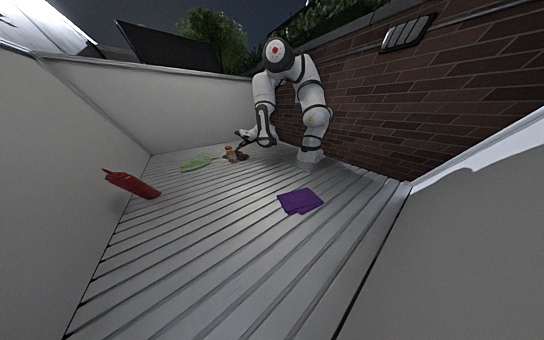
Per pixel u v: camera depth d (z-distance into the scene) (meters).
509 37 0.470
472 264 0.131
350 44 0.822
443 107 0.667
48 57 0.441
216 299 0.212
